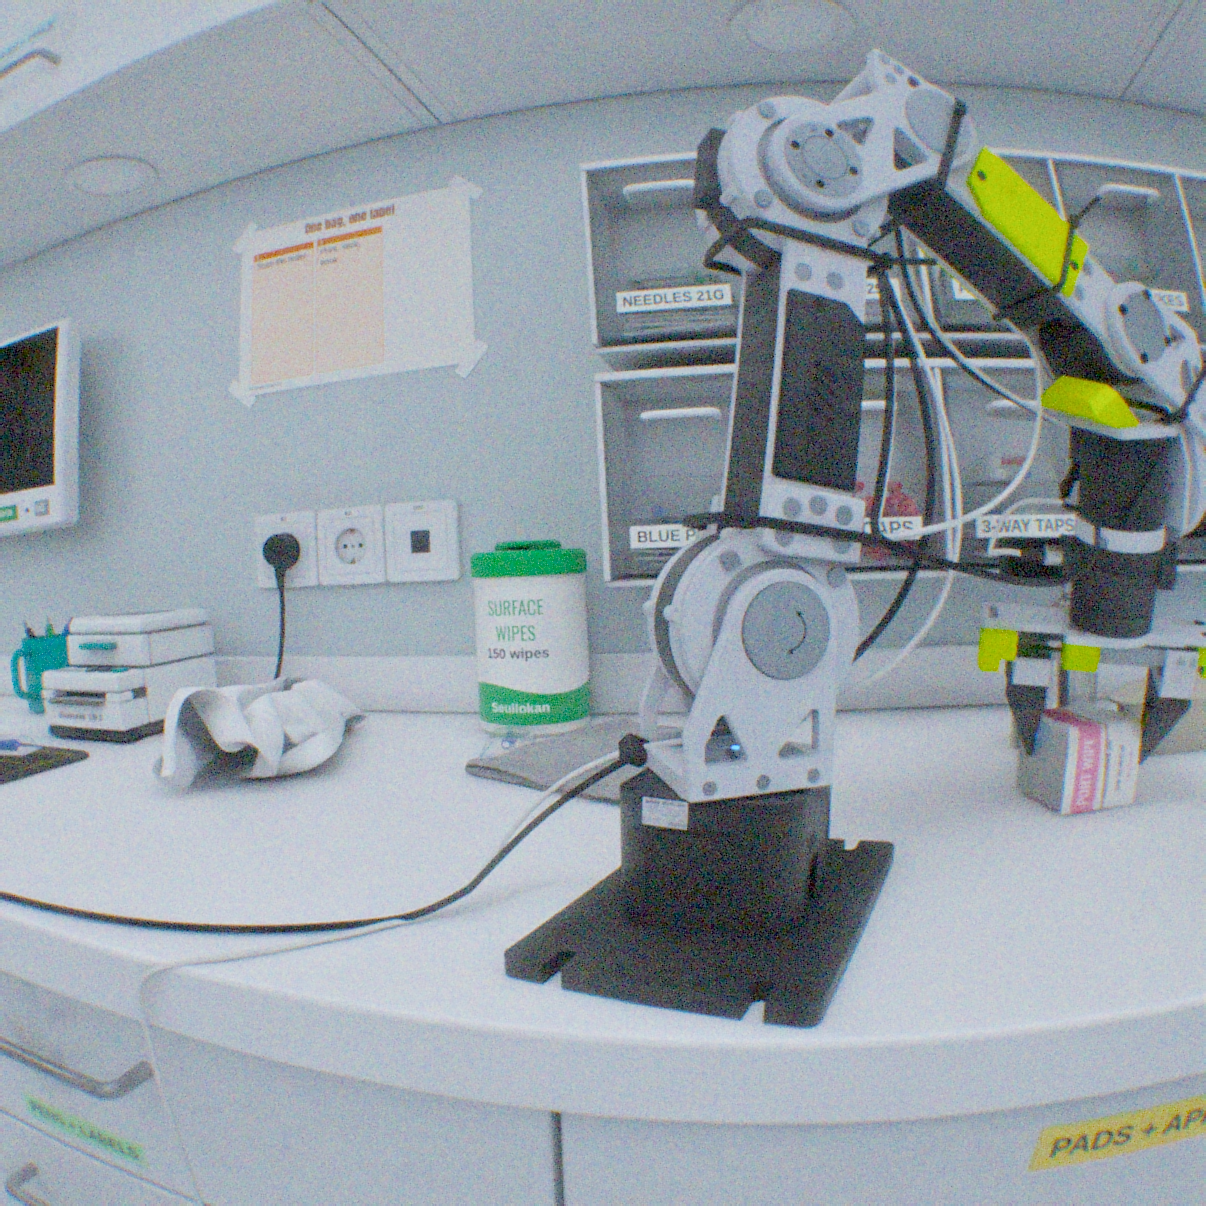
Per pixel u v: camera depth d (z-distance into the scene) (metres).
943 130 0.323
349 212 0.937
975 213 0.342
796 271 0.332
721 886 0.333
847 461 0.334
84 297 1.062
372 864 0.466
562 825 0.526
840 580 0.338
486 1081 0.291
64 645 0.986
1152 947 0.261
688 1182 0.298
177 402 1.021
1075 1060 0.229
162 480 1.034
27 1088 0.416
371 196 0.929
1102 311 0.350
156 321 1.025
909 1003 0.270
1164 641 0.389
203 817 0.554
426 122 0.885
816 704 0.330
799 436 0.331
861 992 0.285
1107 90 0.655
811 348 0.330
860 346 0.332
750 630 0.324
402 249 0.921
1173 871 0.323
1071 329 0.374
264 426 0.986
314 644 0.986
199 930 0.363
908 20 0.621
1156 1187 0.236
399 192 0.919
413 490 0.938
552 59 0.754
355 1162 0.343
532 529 0.904
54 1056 0.401
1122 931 0.282
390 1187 0.339
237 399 0.994
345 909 0.400
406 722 0.887
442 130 0.899
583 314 0.872
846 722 0.762
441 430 0.924
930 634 0.798
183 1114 0.373
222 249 0.990
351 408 0.952
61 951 0.352
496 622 0.787
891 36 0.657
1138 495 0.362
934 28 0.626
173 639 0.872
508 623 0.781
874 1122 0.275
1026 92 0.707
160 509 1.038
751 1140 0.290
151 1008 0.337
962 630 0.788
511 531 0.910
